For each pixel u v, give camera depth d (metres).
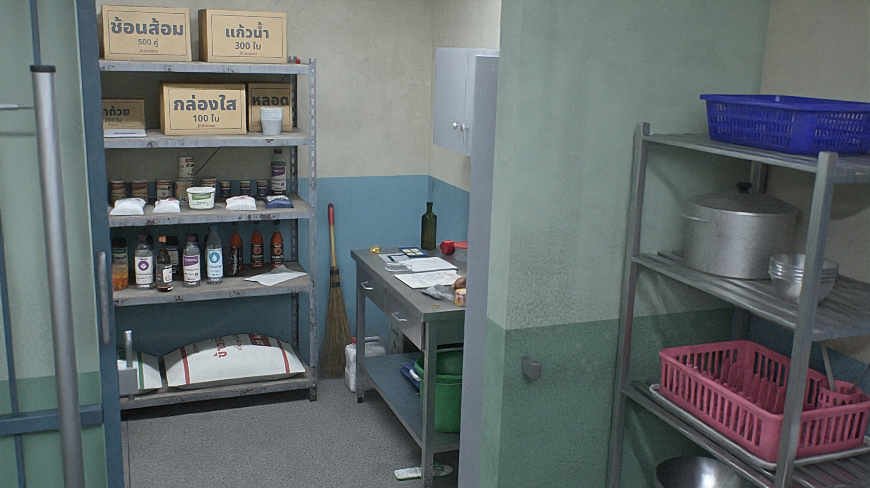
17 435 1.779
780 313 1.754
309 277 4.326
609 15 2.110
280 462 3.722
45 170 1.484
